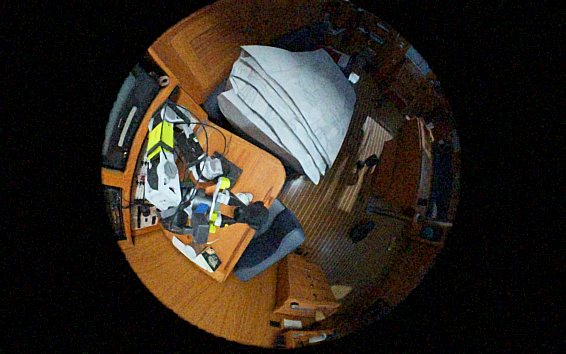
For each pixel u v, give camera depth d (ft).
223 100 1.188
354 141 4.340
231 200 0.877
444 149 2.249
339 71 1.646
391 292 1.724
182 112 0.747
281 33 1.593
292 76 1.186
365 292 3.150
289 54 1.179
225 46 1.018
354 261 3.610
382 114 4.588
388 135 4.414
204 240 0.470
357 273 3.482
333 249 3.743
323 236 3.836
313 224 3.909
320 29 2.085
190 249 1.287
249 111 1.222
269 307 1.179
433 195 2.569
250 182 1.584
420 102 5.139
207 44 0.759
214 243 1.449
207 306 0.647
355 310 2.572
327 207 3.991
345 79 1.709
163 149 0.529
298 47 2.137
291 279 1.761
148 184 0.471
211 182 1.583
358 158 4.240
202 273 1.285
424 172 1.749
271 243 1.695
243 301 1.129
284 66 1.142
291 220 1.734
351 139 4.351
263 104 1.205
